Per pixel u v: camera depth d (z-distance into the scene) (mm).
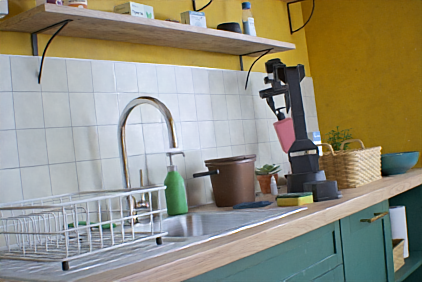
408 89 2718
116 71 1859
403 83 2730
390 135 2783
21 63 1557
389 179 2276
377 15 2781
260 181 2346
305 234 1552
